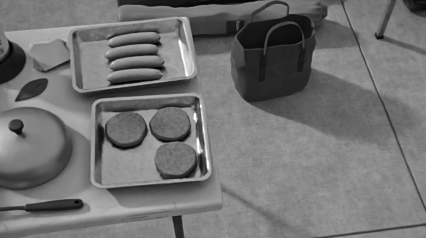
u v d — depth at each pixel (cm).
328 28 273.9
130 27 163.6
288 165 230.9
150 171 141.3
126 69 157.9
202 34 269.7
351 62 262.4
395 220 218.8
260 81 236.5
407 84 255.9
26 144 136.1
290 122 242.8
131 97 149.1
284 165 230.9
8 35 165.2
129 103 149.4
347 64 261.6
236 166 230.0
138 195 137.8
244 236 213.3
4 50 153.2
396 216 219.7
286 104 248.1
